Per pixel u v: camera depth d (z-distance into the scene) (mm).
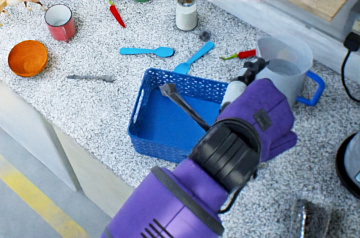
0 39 1759
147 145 1408
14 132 2359
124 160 1476
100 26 1719
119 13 1732
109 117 1550
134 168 1460
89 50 1679
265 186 1379
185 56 1611
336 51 1446
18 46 1679
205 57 1598
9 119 2196
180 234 818
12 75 1680
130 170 1459
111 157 1487
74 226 2305
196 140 1465
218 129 869
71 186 2296
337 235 1294
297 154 1407
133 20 1709
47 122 1806
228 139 863
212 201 846
